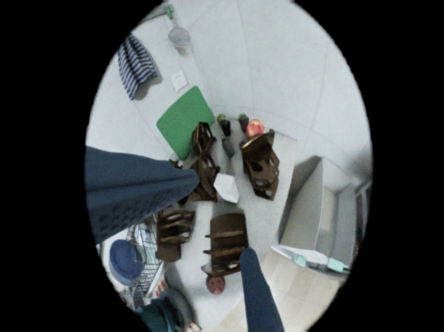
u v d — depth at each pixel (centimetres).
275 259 69.8
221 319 11.6
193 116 45.5
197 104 45.6
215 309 13.8
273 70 21.9
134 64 10.4
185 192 6.0
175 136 40.5
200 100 46.3
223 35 19.6
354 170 11.7
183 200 33.2
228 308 13.6
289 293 43.8
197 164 26.5
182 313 10.3
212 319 11.7
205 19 14.6
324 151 24.5
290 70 17.8
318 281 32.6
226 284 17.8
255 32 14.6
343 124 11.5
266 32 12.9
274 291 52.0
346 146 13.3
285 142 34.4
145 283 16.9
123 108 15.4
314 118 21.6
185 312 11.2
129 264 13.8
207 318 11.9
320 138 23.5
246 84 32.9
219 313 12.9
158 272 19.7
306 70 13.7
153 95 26.0
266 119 39.2
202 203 32.2
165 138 36.8
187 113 42.6
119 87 9.9
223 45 23.3
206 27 17.8
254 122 33.8
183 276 20.4
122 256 12.6
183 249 25.3
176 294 15.1
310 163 34.4
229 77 34.6
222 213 28.7
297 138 33.1
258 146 25.1
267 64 21.6
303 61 12.5
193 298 16.1
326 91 12.1
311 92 17.1
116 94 9.8
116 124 14.4
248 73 28.6
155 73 20.6
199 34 21.2
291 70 17.6
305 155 34.5
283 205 24.1
